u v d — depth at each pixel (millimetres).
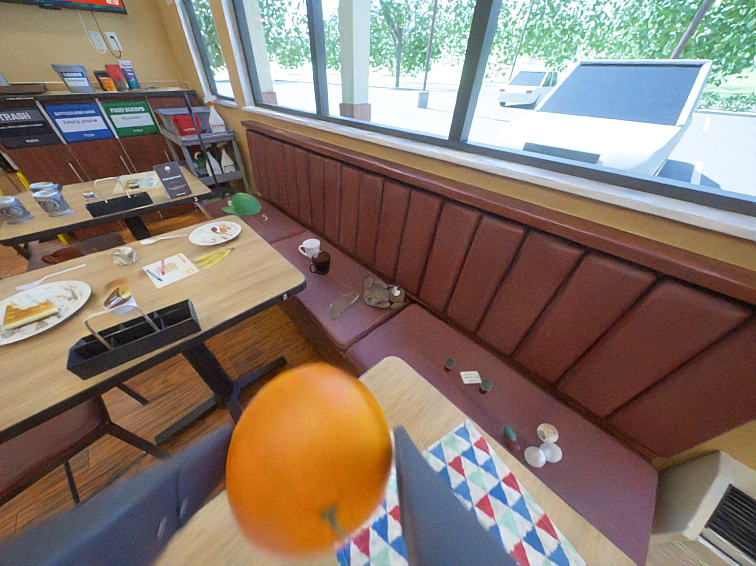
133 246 877
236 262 814
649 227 561
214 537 335
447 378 819
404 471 81
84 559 58
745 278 457
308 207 1511
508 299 794
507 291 787
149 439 1070
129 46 2215
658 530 639
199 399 1204
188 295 692
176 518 84
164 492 80
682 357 548
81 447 685
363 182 1085
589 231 585
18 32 1839
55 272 760
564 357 733
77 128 1944
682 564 624
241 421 105
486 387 750
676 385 571
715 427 548
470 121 829
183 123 1805
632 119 3107
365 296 1034
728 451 624
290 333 1515
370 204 1102
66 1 1855
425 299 1065
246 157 2178
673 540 609
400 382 509
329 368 122
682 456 705
